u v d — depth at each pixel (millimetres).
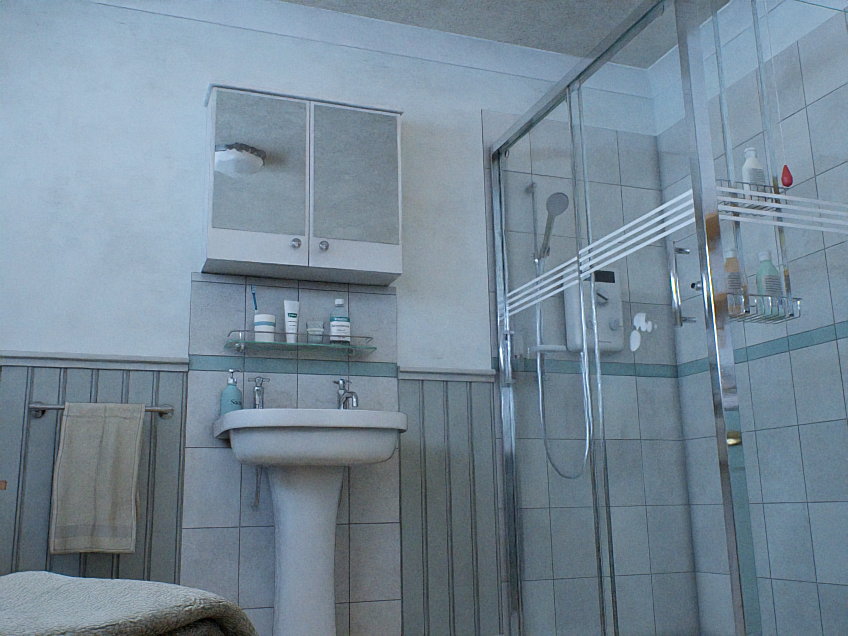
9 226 2676
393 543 2877
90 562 2539
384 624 2808
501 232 3261
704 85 2196
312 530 2544
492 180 3299
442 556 2922
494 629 2931
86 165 2800
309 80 3151
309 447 2424
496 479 3061
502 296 3202
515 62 3458
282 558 2549
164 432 2692
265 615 2685
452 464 3007
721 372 2017
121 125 2869
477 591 2945
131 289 2765
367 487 2888
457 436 3036
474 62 3407
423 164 3243
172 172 2896
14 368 2580
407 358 3049
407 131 3249
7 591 521
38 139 2764
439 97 3332
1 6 2815
